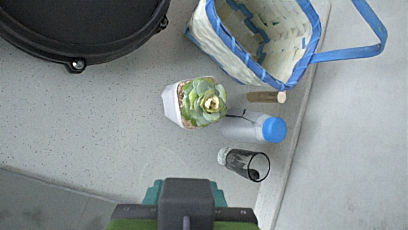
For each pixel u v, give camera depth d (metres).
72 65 0.309
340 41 0.516
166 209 0.153
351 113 0.454
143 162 0.413
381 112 0.413
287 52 0.459
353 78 0.471
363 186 0.401
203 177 0.472
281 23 0.466
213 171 0.482
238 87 0.502
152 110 0.416
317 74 0.536
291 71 0.425
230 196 0.505
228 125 0.467
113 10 0.327
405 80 0.397
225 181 0.497
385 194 0.372
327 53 0.400
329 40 0.538
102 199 0.373
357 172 0.415
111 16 0.326
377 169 0.392
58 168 0.353
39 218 0.333
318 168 0.471
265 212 0.512
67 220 0.350
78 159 0.366
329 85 0.506
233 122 0.458
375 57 0.448
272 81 0.377
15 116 0.325
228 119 0.470
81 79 0.363
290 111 0.540
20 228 0.322
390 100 0.407
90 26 0.315
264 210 0.515
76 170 0.365
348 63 0.488
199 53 0.455
